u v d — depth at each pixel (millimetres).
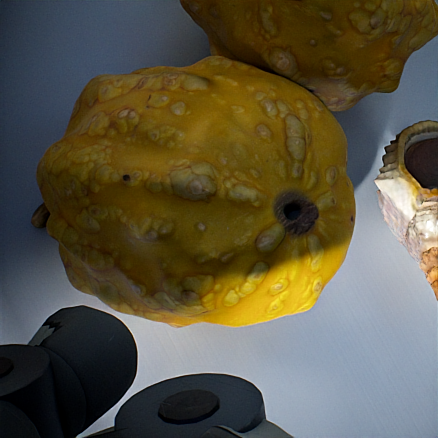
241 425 130
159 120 246
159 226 237
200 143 241
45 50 306
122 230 242
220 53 283
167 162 241
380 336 304
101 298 255
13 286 286
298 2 256
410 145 298
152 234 237
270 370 295
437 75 331
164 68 265
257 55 268
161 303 247
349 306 305
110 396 187
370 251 311
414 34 278
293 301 252
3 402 165
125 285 250
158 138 244
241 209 240
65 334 185
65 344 183
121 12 314
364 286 307
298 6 257
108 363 186
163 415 133
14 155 296
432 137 303
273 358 296
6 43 304
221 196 238
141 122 246
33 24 307
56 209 254
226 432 127
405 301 309
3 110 298
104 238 246
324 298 304
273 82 258
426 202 286
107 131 249
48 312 286
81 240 249
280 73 267
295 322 300
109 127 249
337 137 258
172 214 238
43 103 301
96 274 252
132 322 290
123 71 309
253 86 254
